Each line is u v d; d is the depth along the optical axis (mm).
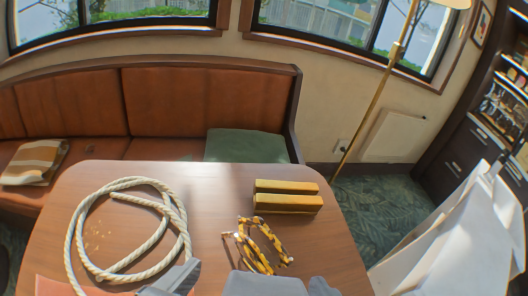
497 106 844
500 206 511
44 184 517
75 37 569
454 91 1116
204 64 707
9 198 400
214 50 792
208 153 707
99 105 691
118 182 311
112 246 233
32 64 536
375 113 1180
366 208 1342
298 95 842
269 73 782
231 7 675
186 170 378
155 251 248
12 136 582
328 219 347
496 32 622
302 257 285
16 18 381
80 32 622
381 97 1095
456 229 276
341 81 990
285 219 334
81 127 719
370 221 1255
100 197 286
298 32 871
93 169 326
